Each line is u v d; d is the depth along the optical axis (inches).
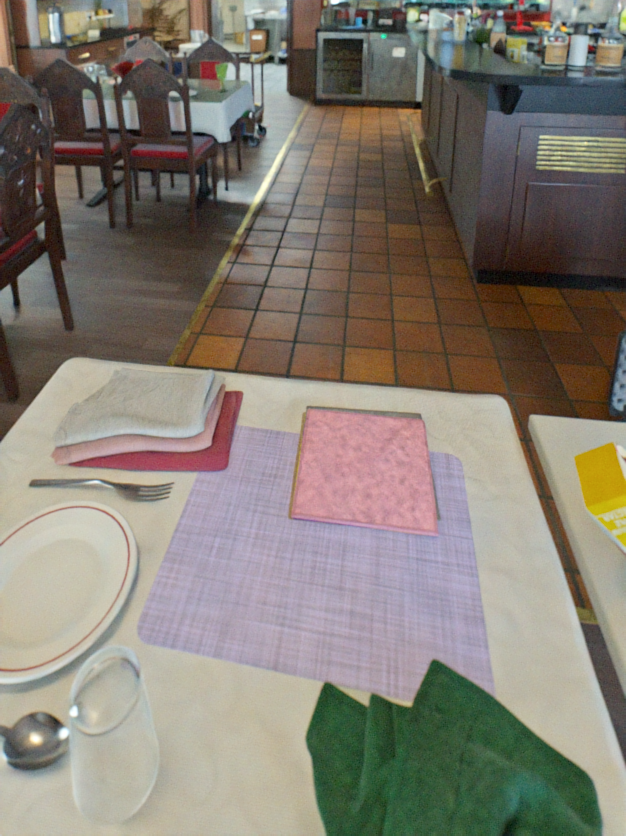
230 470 30.37
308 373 80.75
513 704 20.66
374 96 252.61
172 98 130.41
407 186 155.94
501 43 121.36
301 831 17.46
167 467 30.12
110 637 22.65
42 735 19.61
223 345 86.91
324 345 87.08
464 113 116.69
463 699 20.58
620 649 22.44
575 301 99.26
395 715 19.74
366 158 180.72
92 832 17.30
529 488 29.11
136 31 238.83
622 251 98.42
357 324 92.55
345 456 30.83
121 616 23.39
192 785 18.50
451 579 24.85
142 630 22.83
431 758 18.46
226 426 32.16
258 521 27.47
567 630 22.79
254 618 23.27
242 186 155.35
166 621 23.15
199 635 22.66
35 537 26.19
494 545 26.43
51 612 23.34
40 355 84.00
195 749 19.38
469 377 79.95
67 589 24.22
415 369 81.62
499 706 20.42
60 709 20.42
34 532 26.36
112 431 31.32
